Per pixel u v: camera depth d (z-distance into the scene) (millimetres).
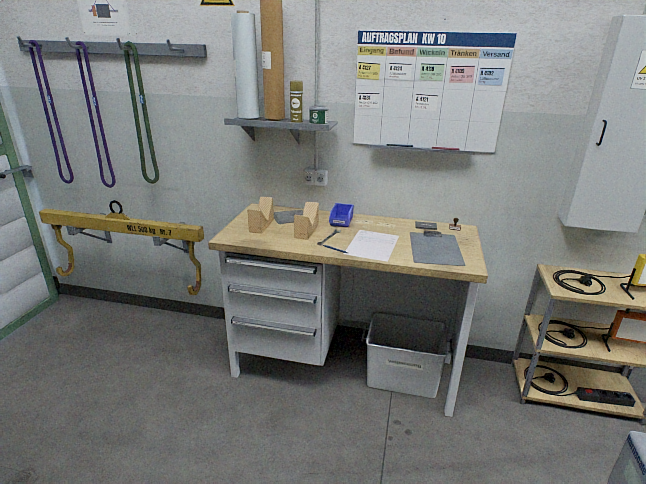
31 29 2432
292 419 2253
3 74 2593
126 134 2581
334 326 2574
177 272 2944
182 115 2450
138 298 3127
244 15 2001
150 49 2299
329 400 2375
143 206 2775
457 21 1960
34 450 2059
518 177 2189
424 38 2008
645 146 1891
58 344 2756
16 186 2744
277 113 2178
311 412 2297
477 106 2080
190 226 2500
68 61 2464
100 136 2626
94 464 1999
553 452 2102
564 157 2102
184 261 2891
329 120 2278
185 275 2940
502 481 1959
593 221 2073
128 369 2564
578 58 1918
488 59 1986
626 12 1812
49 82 2548
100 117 2481
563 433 2204
